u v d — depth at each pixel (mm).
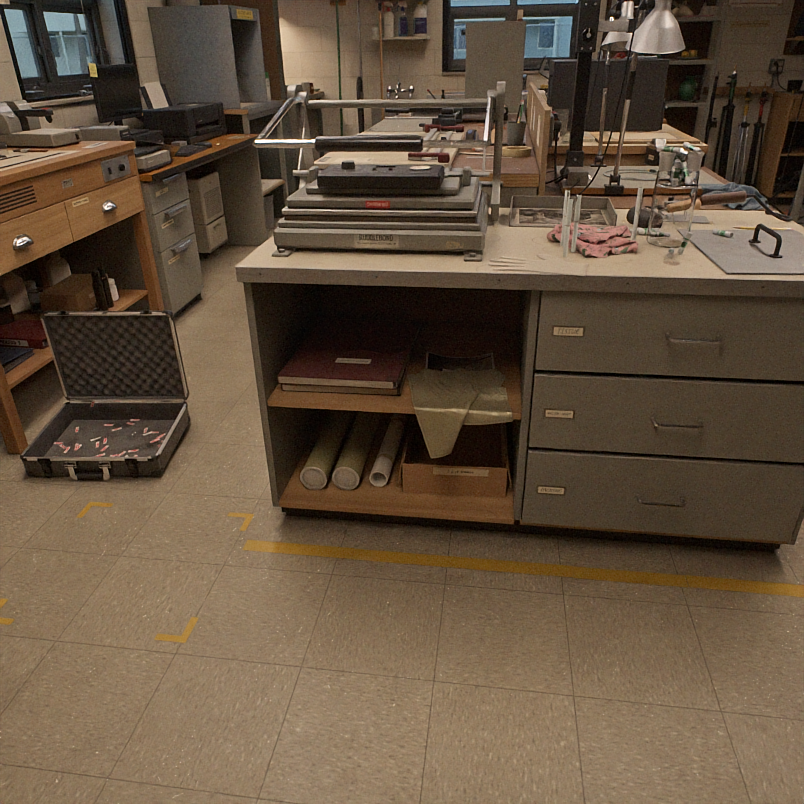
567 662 1525
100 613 1684
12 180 2236
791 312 1461
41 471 2215
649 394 1598
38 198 2379
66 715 1427
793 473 1643
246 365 2988
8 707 1447
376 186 1600
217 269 4301
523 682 1480
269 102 4946
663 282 1453
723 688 1457
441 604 1690
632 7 2401
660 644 1566
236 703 1445
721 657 1530
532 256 1604
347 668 1521
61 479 2216
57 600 1727
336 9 5738
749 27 5438
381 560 1838
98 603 1715
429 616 1656
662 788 1264
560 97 3029
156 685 1490
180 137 3957
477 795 1259
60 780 1300
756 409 1578
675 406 1603
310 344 1994
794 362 1512
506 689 1464
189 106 4094
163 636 1614
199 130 4053
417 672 1508
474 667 1518
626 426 1647
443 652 1557
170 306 3387
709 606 1668
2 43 3041
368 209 1627
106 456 2305
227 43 4268
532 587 1737
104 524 2001
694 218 1899
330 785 1281
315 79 6082
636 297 1493
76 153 2641
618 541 1891
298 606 1693
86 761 1333
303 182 1958
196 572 1810
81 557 1872
